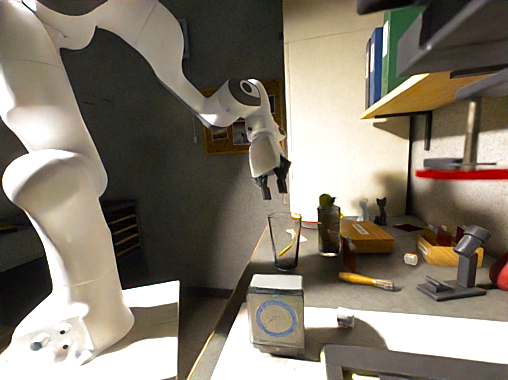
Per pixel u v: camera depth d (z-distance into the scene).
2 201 1.618
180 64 0.584
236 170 1.835
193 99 0.649
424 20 0.153
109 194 2.135
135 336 0.484
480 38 0.137
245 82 0.626
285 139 1.713
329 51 1.035
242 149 1.784
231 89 0.604
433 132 0.875
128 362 0.420
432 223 0.897
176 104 1.842
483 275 0.528
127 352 0.443
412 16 0.674
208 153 1.841
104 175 0.504
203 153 1.868
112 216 2.055
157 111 1.887
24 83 0.367
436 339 0.328
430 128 0.887
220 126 0.697
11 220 1.527
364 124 1.058
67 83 0.421
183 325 1.739
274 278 0.332
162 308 0.575
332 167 1.122
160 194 2.019
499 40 0.141
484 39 0.138
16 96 0.366
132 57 1.850
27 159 0.335
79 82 1.993
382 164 1.072
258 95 0.650
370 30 0.988
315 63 1.056
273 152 0.633
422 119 0.952
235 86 0.605
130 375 0.393
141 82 1.872
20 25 0.365
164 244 2.103
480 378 0.243
